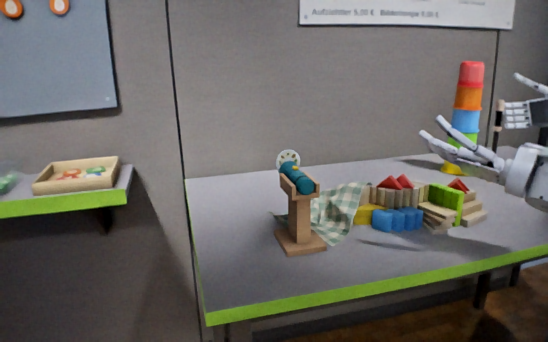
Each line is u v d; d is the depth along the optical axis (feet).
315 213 2.908
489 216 2.990
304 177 2.390
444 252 2.495
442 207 2.858
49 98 3.504
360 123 4.481
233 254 2.539
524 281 6.195
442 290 5.689
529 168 2.115
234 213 3.176
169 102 3.858
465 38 4.494
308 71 4.129
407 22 4.223
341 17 4.019
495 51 4.660
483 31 4.529
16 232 3.841
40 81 3.436
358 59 4.233
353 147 4.555
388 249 2.554
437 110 4.698
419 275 2.278
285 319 5.087
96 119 3.727
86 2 3.337
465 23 4.410
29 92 3.437
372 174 4.059
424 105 4.629
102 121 3.747
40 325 4.222
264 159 4.310
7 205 2.906
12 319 4.111
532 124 3.511
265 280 2.245
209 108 3.978
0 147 3.555
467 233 2.734
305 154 4.422
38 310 4.161
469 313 5.534
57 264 4.063
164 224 4.242
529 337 4.953
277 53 3.985
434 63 4.490
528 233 2.686
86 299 4.274
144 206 4.121
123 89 3.708
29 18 3.248
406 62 4.393
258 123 4.163
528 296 5.802
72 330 4.345
